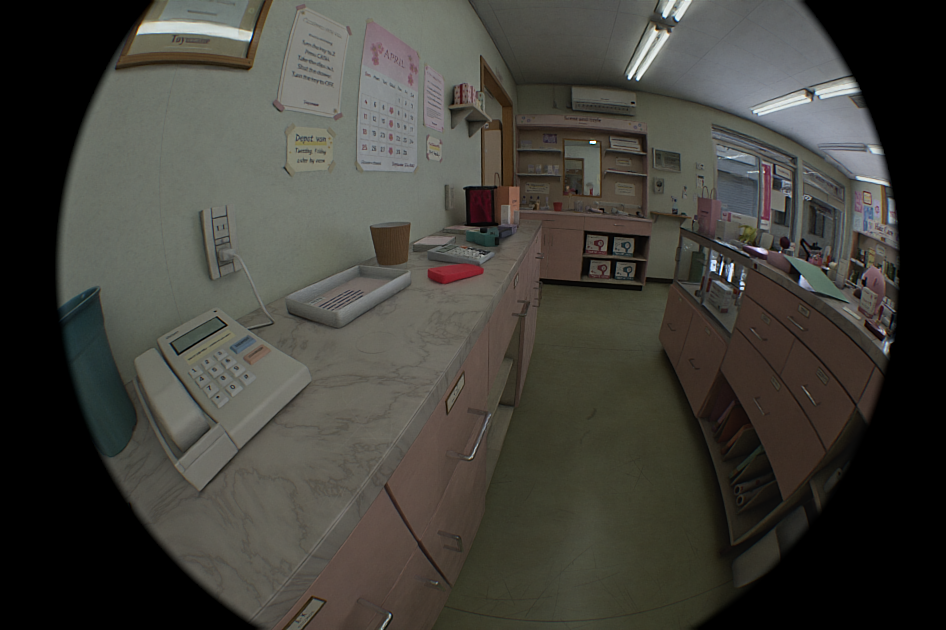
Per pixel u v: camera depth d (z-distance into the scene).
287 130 0.448
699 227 1.402
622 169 2.995
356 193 0.720
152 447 0.072
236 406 0.163
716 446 0.731
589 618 0.231
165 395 0.095
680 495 0.639
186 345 0.187
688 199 2.819
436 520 0.293
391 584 0.151
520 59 2.309
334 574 0.088
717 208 1.230
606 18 1.292
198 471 0.083
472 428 0.452
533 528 0.682
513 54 2.198
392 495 0.192
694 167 2.674
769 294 0.589
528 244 1.010
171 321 0.236
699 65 1.471
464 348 0.366
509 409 1.248
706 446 0.834
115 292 0.118
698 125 2.479
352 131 0.656
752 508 0.310
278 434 0.177
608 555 0.490
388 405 0.243
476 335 0.419
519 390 1.244
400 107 0.852
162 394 0.093
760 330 0.619
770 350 0.532
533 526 0.691
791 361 0.399
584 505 0.749
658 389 1.360
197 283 0.296
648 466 0.858
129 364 0.129
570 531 0.641
